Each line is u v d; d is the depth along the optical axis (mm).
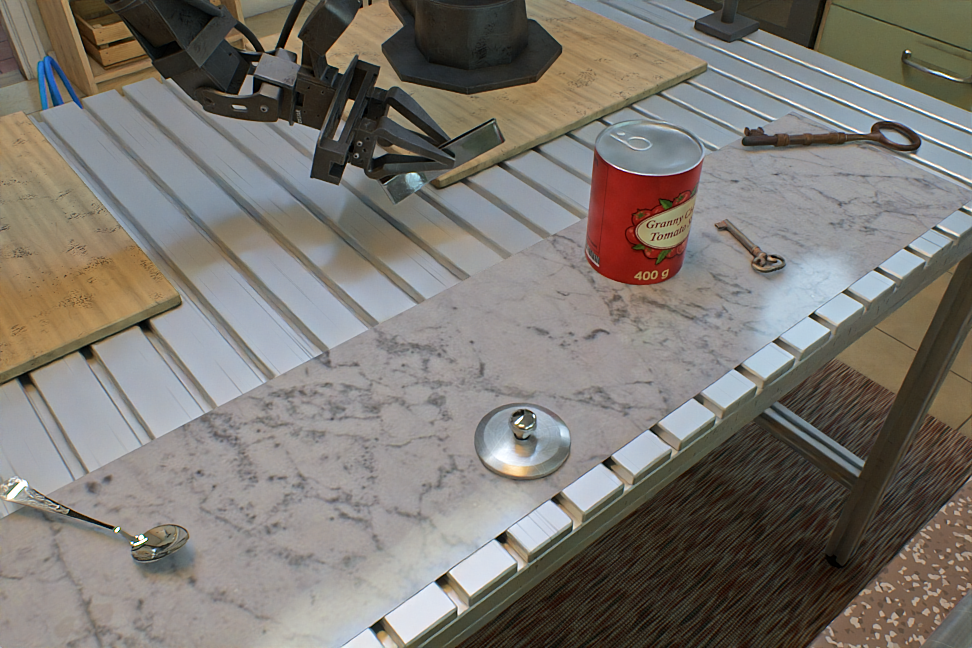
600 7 1175
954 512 400
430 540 544
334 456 594
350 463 590
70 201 808
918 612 363
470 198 831
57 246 756
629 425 614
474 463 589
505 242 778
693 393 637
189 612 508
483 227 796
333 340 683
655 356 667
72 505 565
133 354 672
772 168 868
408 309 709
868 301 718
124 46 2554
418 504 564
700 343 678
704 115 956
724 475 1541
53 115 956
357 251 789
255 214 822
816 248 769
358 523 553
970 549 385
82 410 628
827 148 896
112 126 937
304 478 580
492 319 699
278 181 871
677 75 998
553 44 1039
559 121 918
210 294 725
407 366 660
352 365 661
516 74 980
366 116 780
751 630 1320
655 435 609
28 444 604
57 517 558
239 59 742
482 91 966
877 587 372
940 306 1043
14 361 649
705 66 1023
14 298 704
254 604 511
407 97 768
